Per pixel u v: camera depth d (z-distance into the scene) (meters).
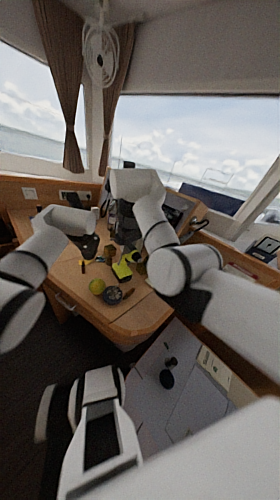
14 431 0.649
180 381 0.657
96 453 0.280
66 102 0.873
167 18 0.611
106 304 0.498
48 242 0.243
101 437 0.312
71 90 0.857
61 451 0.549
